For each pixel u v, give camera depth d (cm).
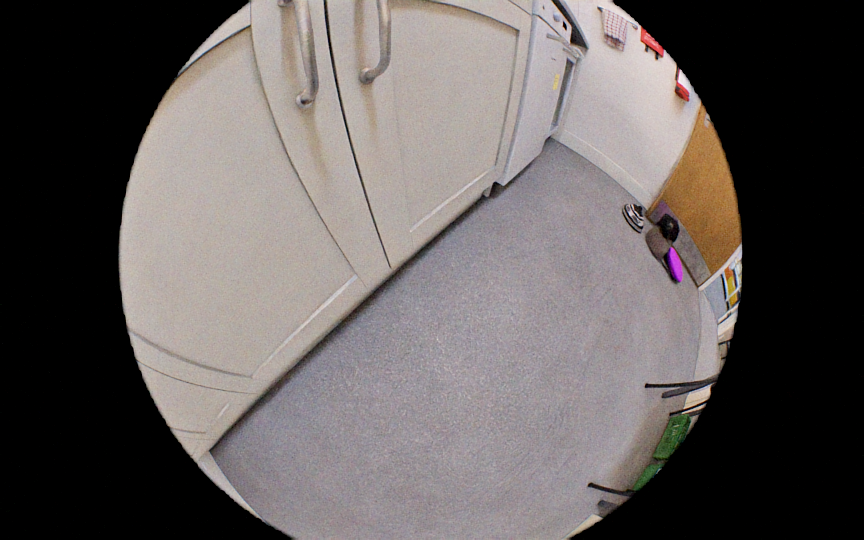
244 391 23.7
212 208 10.9
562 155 106.9
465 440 37.5
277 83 8.9
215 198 10.8
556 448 31.5
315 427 37.0
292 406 39.5
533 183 87.3
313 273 29.2
